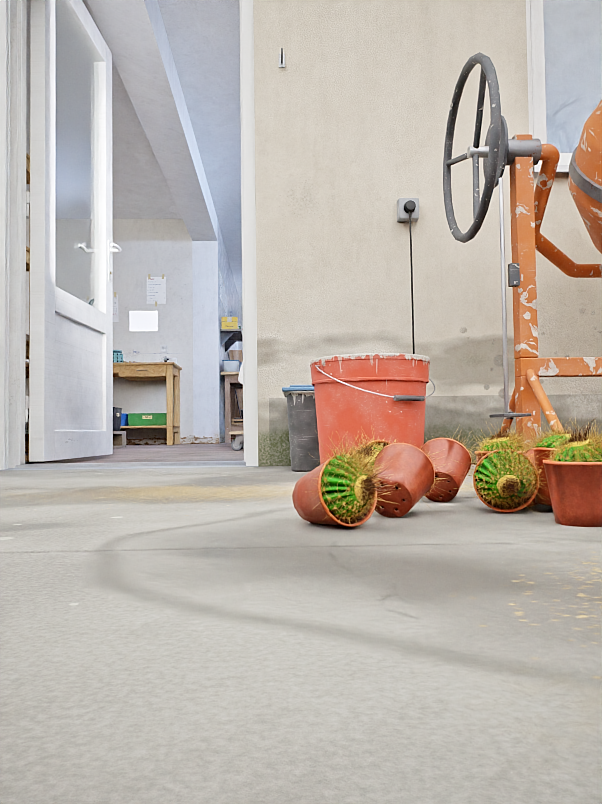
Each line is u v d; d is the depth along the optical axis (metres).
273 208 2.392
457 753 0.250
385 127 2.419
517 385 1.826
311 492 0.819
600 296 2.415
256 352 2.416
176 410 7.301
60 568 0.604
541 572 0.561
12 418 2.488
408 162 2.416
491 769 0.238
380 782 0.230
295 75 2.417
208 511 1.025
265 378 2.362
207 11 3.814
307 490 0.829
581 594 0.486
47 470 2.276
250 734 0.267
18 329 2.504
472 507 1.033
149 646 0.379
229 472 2.020
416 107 2.426
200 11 3.813
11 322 2.505
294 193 2.397
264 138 2.403
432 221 2.408
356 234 2.397
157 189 6.569
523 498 0.936
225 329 7.582
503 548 0.676
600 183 1.818
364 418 1.619
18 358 2.499
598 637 0.386
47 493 1.381
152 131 4.753
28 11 3.799
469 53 2.442
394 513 0.917
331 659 0.354
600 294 2.415
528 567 0.582
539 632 0.396
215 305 7.441
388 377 1.610
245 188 2.443
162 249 7.452
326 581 0.537
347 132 2.414
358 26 2.433
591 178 1.847
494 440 1.195
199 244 7.467
